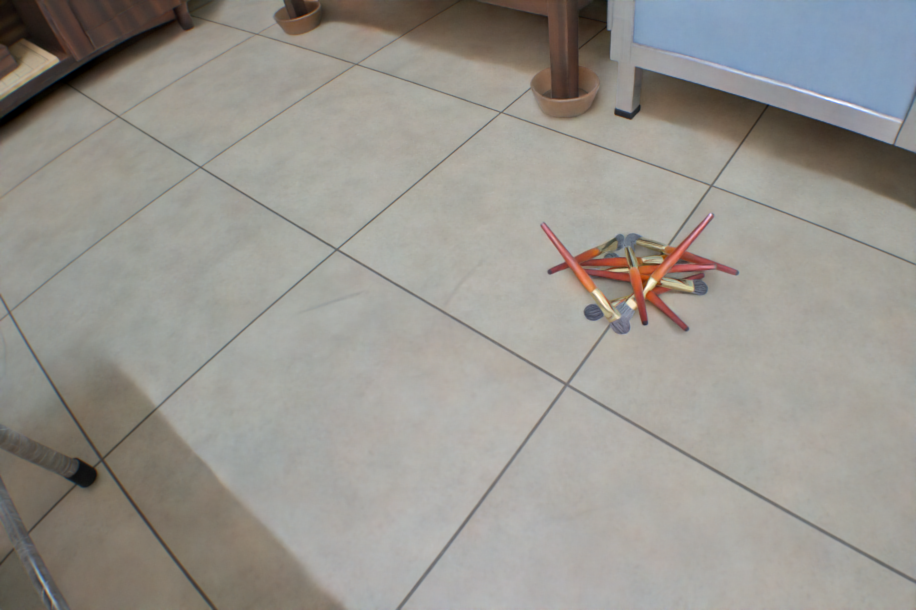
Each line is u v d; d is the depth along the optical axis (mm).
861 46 599
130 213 885
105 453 593
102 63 1339
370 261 755
